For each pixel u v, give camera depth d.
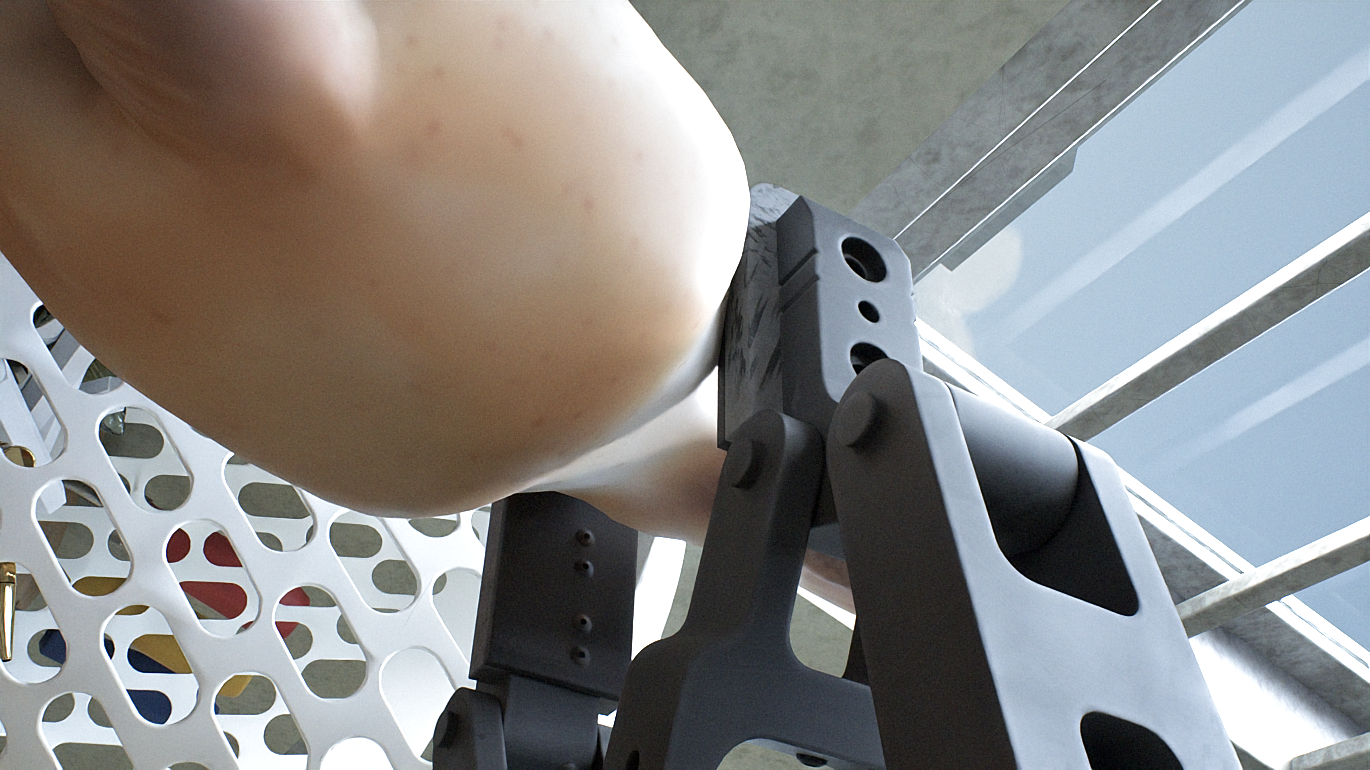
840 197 0.457
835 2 0.406
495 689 0.183
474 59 0.089
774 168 0.457
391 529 0.357
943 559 0.098
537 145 0.093
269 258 0.088
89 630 0.322
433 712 0.567
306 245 0.088
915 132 0.429
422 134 0.088
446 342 0.097
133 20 0.074
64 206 0.086
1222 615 0.621
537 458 0.112
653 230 0.103
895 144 0.435
